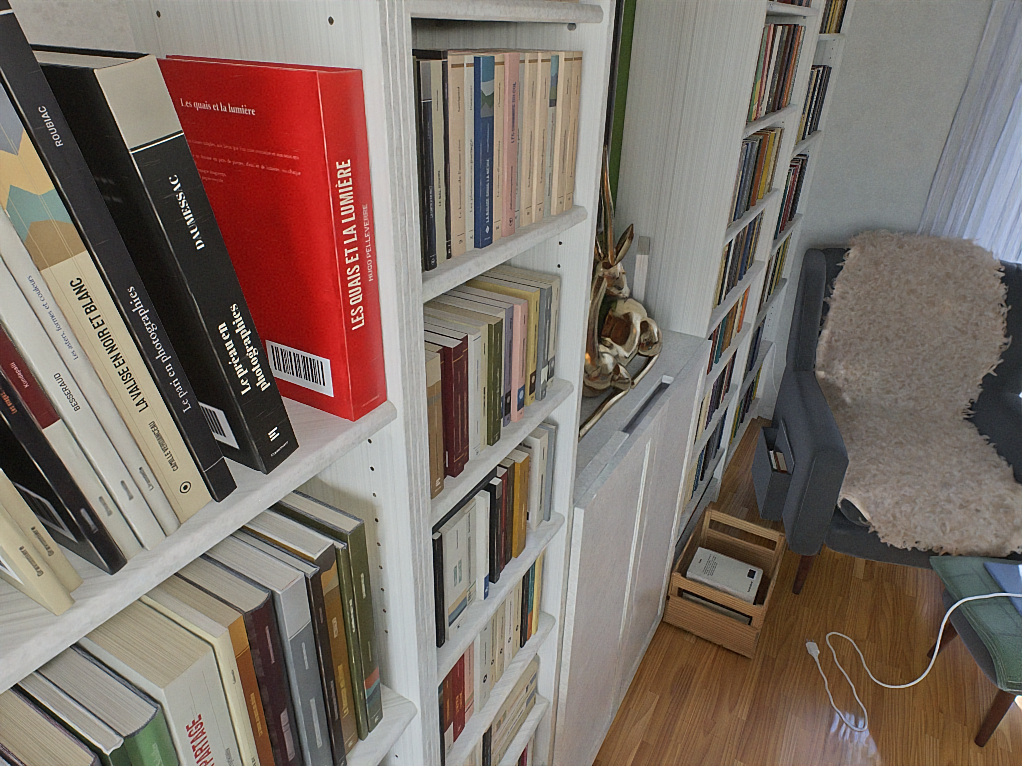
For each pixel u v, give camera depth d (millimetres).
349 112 470
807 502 2135
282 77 454
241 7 507
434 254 621
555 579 1165
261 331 578
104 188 382
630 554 1528
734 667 2092
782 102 1949
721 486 2915
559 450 1044
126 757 462
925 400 2539
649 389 1463
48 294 335
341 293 510
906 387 2535
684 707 1965
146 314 383
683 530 2444
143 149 355
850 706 1985
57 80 346
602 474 1184
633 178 1647
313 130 460
